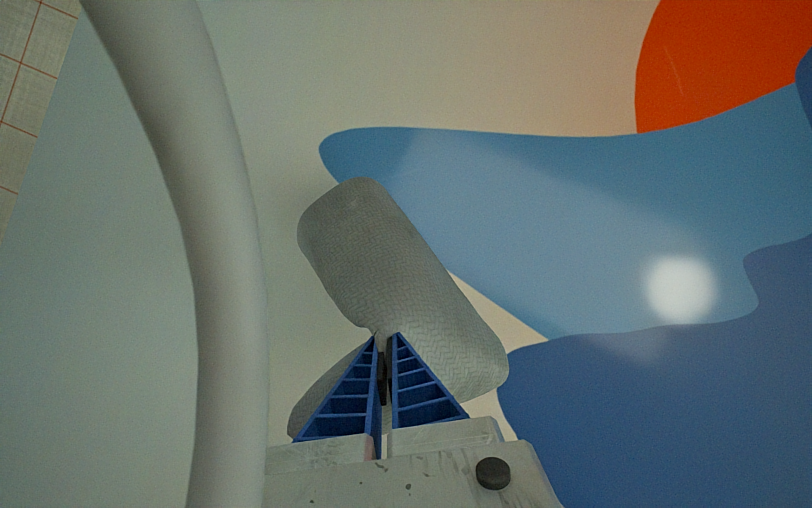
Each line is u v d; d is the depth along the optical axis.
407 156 0.310
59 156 0.314
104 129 0.312
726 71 0.301
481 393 0.206
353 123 0.309
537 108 0.306
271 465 0.091
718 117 0.304
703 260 0.314
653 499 0.331
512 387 0.325
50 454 0.335
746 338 0.318
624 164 0.308
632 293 0.317
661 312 0.318
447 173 0.311
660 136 0.306
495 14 0.300
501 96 0.305
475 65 0.304
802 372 0.320
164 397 0.330
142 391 0.329
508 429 0.328
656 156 0.307
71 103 0.310
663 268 0.315
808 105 0.303
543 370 0.323
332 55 0.305
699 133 0.305
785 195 0.308
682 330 0.319
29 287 0.323
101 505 0.338
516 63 0.303
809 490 0.328
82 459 0.335
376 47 0.304
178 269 0.320
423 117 0.307
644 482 0.330
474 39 0.302
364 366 0.137
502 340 0.321
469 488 0.070
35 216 0.318
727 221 0.311
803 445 0.325
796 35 0.298
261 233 0.317
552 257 0.315
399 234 0.217
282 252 0.318
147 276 0.321
